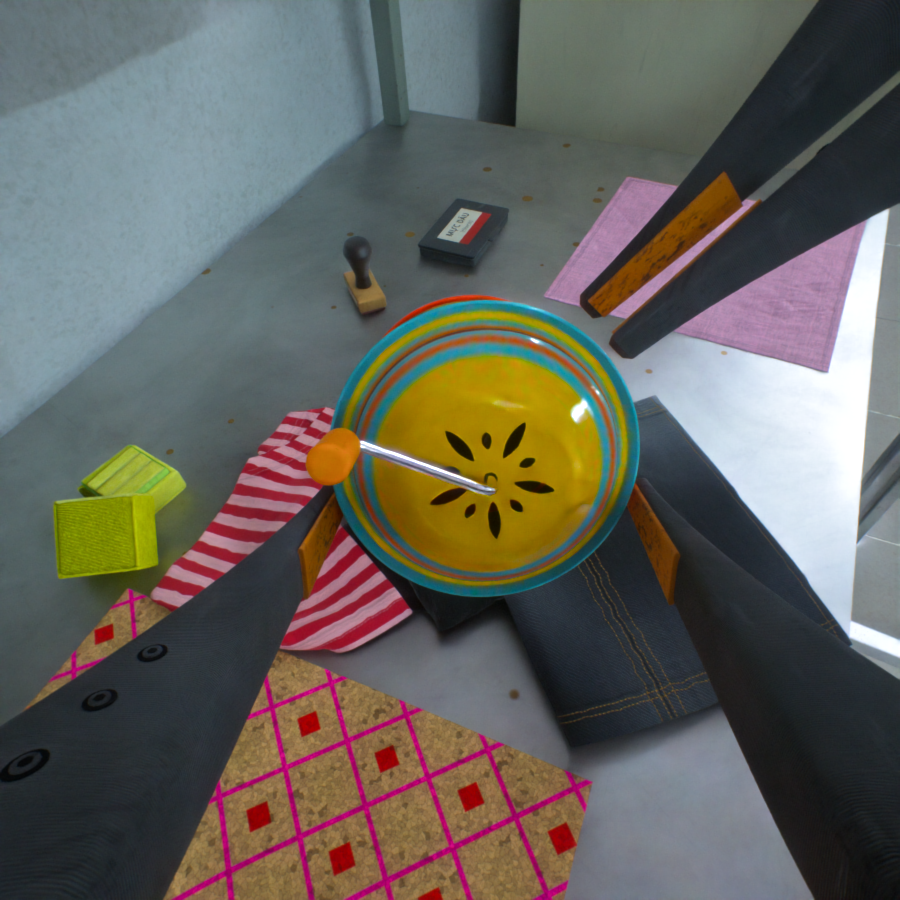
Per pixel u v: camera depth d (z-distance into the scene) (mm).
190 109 676
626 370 605
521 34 1173
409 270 723
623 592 433
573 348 150
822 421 554
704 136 1168
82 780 76
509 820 364
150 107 635
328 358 631
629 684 398
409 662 429
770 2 1011
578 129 1252
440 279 710
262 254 752
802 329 631
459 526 143
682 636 416
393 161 889
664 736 394
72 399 605
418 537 147
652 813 368
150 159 650
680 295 146
